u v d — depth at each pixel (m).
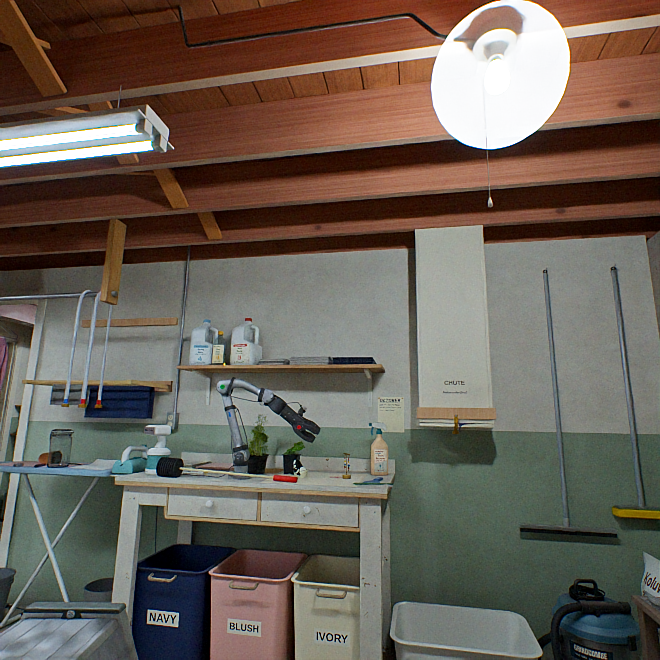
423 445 2.456
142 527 2.672
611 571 2.169
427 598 2.300
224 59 1.370
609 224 2.546
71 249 2.839
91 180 2.405
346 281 2.738
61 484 2.833
